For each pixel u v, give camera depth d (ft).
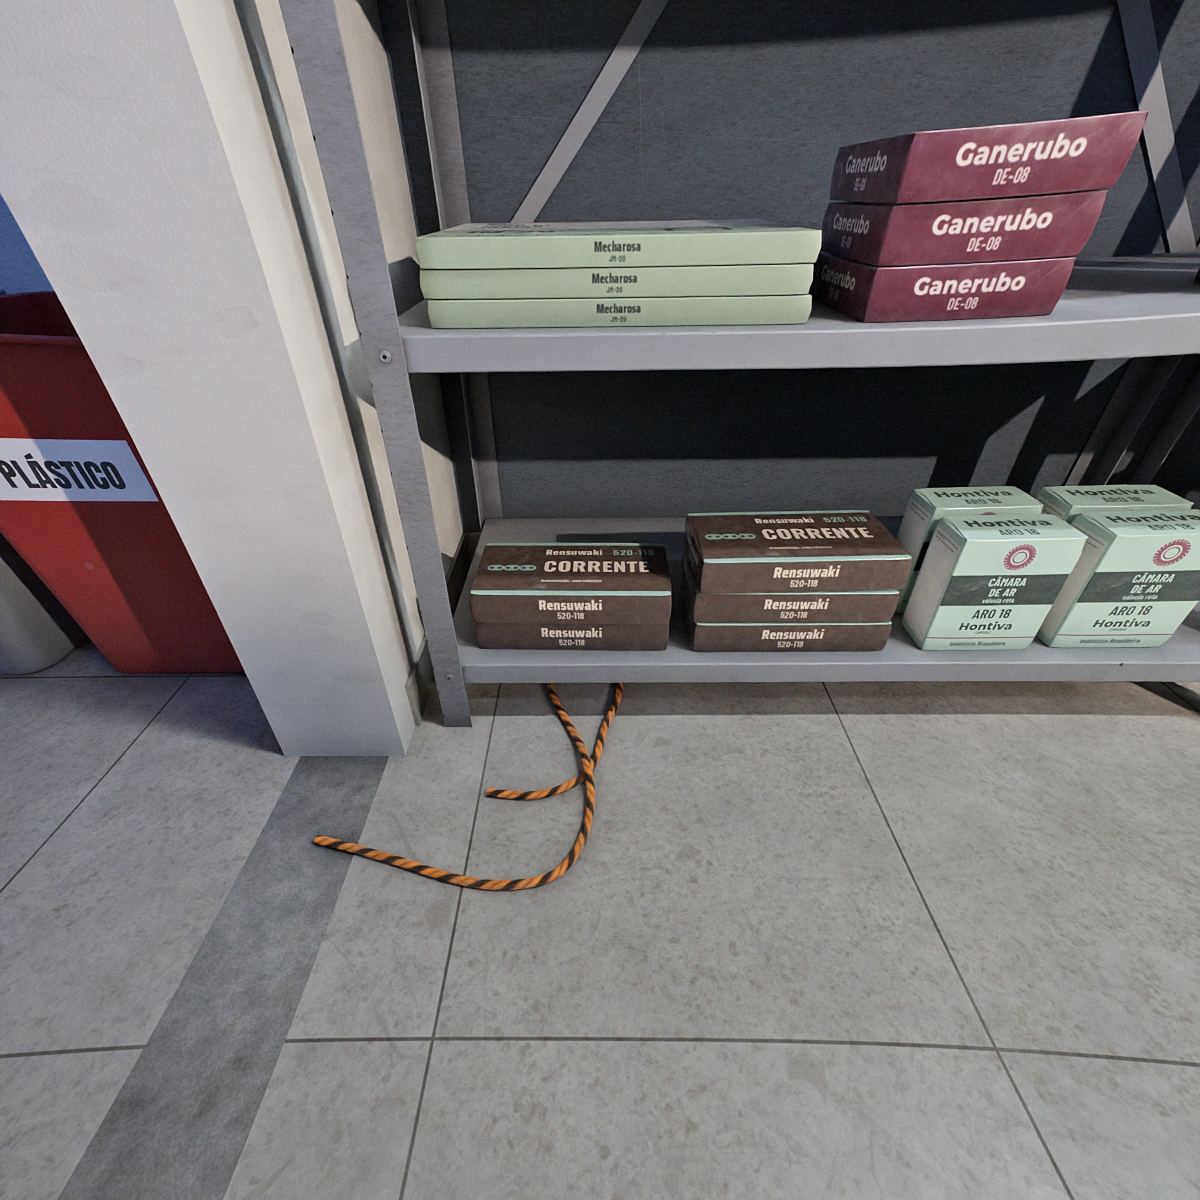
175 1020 1.651
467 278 1.625
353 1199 1.362
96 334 1.483
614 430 3.077
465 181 2.462
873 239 1.613
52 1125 1.495
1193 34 2.262
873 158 1.619
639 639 2.347
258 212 1.382
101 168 1.297
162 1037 1.622
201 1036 1.619
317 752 2.383
